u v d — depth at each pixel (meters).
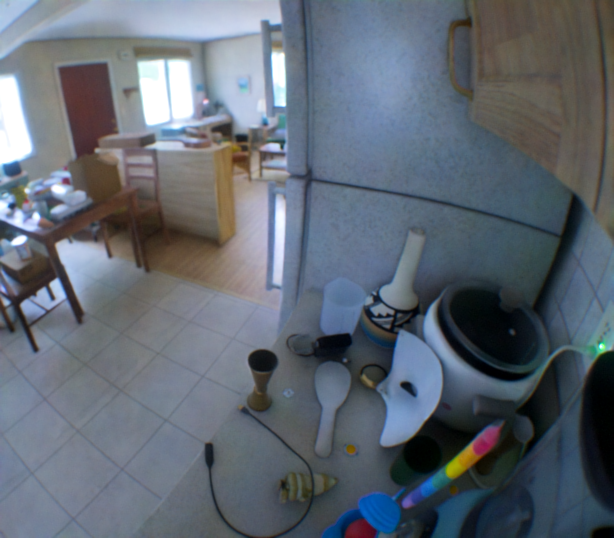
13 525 0.878
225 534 0.311
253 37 5.026
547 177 0.306
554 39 0.064
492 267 0.455
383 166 0.528
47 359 1.799
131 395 1.538
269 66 0.595
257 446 0.427
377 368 0.515
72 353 1.838
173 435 1.315
